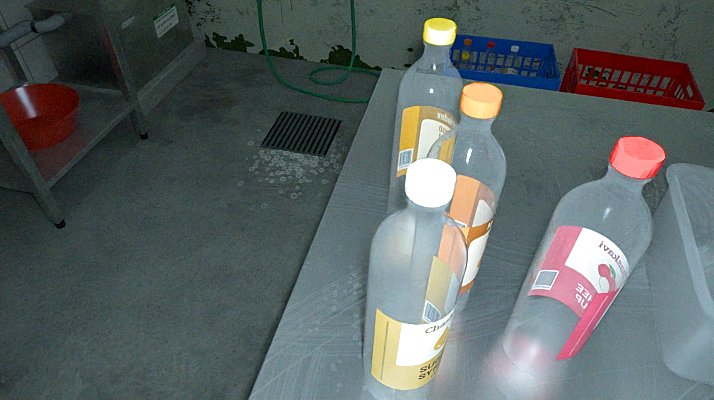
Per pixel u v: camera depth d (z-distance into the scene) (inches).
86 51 84.10
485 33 94.09
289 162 80.94
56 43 84.43
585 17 88.07
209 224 70.11
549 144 33.47
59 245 66.52
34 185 62.82
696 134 34.80
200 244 67.29
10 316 58.22
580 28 89.47
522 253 26.14
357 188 29.65
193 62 102.37
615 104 37.51
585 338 18.89
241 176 78.03
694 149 33.47
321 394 20.20
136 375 53.23
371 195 29.22
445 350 21.82
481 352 21.79
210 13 104.85
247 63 105.49
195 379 53.06
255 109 92.36
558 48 92.88
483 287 24.43
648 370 21.35
